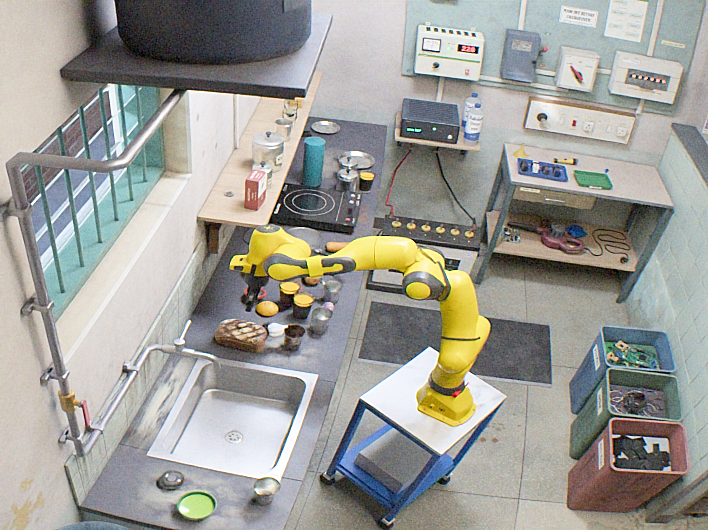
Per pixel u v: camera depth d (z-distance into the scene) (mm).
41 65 1126
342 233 2697
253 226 2158
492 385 2716
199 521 1665
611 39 2509
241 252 2686
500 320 3064
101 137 5325
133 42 1188
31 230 1110
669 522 1739
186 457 2037
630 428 1912
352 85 3400
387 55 3198
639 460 1792
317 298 2390
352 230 2661
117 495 1786
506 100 3027
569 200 2769
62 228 4338
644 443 1844
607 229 3104
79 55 1229
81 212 1978
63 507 1682
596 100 2741
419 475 1902
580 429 2224
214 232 2373
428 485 2158
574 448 2207
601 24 2493
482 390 1953
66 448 1593
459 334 1713
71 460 1612
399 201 3720
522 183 2845
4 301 1166
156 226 1875
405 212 3748
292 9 1072
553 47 2704
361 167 3107
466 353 1698
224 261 2652
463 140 3028
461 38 2816
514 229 3246
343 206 2759
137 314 1863
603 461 1845
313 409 1951
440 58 2934
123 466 1878
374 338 3147
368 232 2677
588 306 2988
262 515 1645
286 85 1028
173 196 1992
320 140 2882
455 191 3505
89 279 1715
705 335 1915
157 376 2175
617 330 2330
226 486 1757
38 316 1298
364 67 3302
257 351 2191
